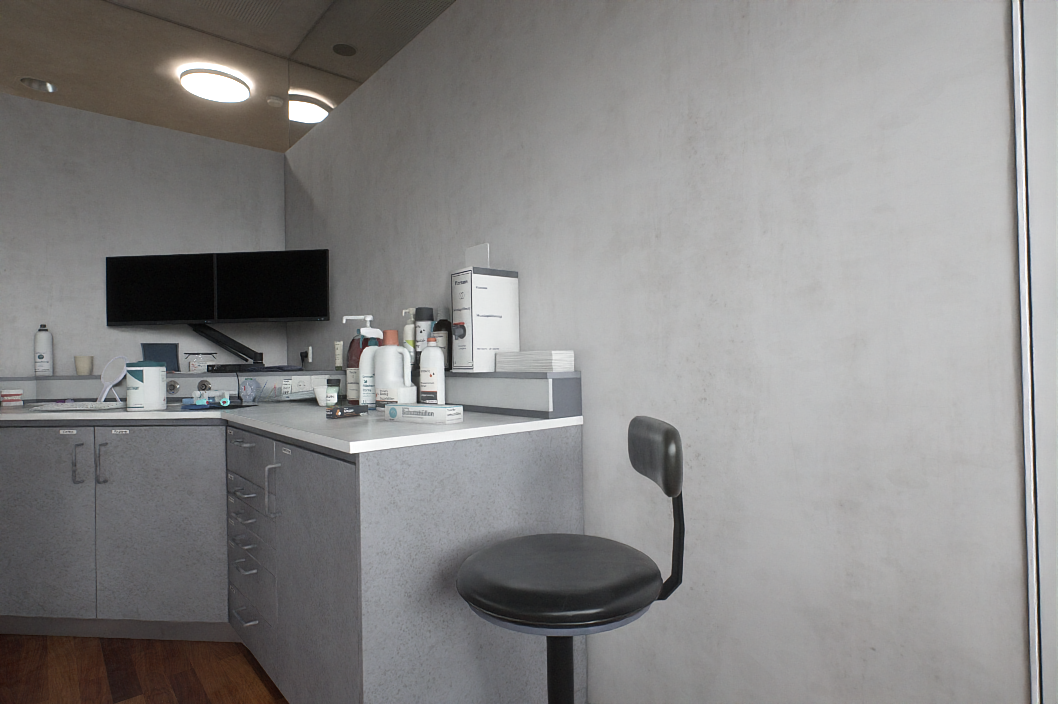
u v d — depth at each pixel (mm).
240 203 3195
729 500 1198
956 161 897
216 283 2677
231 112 4146
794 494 1095
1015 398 845
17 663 1825
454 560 1247
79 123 2735
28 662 1830
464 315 1632
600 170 1466
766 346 1135
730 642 1199
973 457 884
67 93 3813
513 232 1738
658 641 1339
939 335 916
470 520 1277
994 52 861
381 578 1134
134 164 2875
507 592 885
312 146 3009
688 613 1277
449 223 2009
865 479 1000
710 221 1227
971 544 887
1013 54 840
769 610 1134
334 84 3759
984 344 872
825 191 1047
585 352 1512
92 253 2757
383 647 1134
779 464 1116
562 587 888
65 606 1960
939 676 920
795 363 1091
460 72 1949
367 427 1337
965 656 893
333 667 1216
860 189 1002
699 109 1245
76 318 2712
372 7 2952
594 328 1487
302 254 2646
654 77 1336
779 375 1115
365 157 2521
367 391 1880
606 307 1454
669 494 905
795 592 1095
